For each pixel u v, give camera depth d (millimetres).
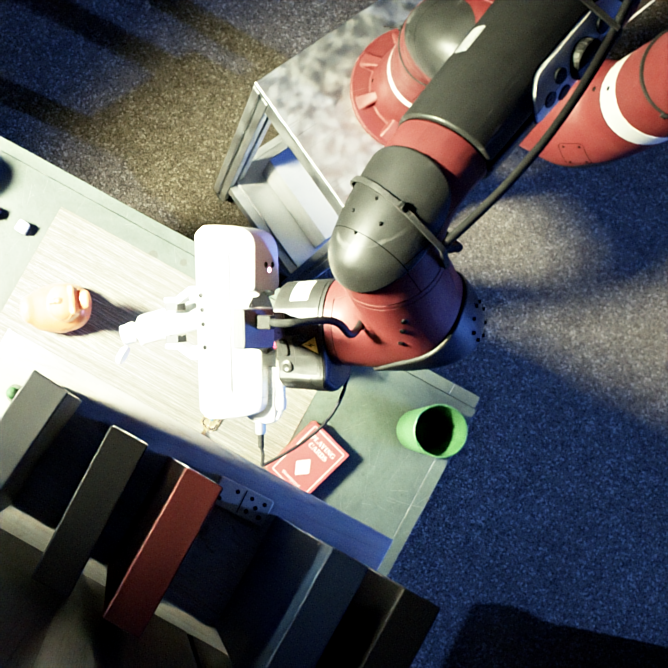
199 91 2099
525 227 2082
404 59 1229
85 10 2110
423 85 1248
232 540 710
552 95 658
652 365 2064
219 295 885
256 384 871
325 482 1201
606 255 2079
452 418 1144
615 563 2037
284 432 1204
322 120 1422
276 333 791
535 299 2072
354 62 1428
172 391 1206
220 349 891
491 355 2064
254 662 547
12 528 710
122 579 528
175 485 529
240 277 872
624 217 2085
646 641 2026
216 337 892
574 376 2062
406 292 685
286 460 1182
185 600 707
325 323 736
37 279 1215
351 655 544
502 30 660
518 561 2036
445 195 651
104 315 1212
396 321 716
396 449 1204
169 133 2093
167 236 1223
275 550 650
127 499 712
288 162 1835
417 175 653
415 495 1200
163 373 1208
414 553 2036
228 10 2111
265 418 884
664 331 2069
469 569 2035
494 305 2071
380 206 663
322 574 523
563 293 2073
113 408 716
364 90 1415
